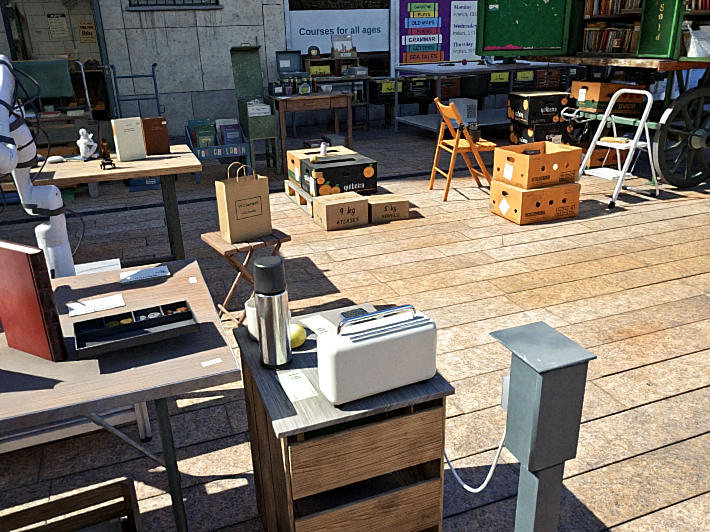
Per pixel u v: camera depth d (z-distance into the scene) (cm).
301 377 138.3
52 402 110.9
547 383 94.8
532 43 571.1
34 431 201.9
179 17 827.1
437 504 144.8
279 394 132.6
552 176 441.9
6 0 1076.8
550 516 107.1
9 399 112.2
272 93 620.1
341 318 166.8
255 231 285.0
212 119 887.4
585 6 547.5
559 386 96.0
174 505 132.7
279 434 120.2
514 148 467.7
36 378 118.9
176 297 153.8
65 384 116.5
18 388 115.7
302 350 150.7
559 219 451.3
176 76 850.6
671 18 456.1
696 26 482.6
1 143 148.7
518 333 103.8
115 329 126.3
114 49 812.2
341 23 931.6
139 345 130.4
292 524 131.3
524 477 106.0
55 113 524.1
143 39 820.4
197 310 146.2
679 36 458.1
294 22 906.5
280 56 863.8
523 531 109.1
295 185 518.8
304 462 126.3
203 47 850.5
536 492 103.7
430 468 147.2
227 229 281.3
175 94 858.1
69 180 284.1
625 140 482.5
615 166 581.5
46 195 188.4
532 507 105.1
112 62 816.5
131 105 842.6
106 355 126.7
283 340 139.9
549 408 96.8
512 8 566.1
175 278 165.9
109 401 112.4
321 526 133.9
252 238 284.9
